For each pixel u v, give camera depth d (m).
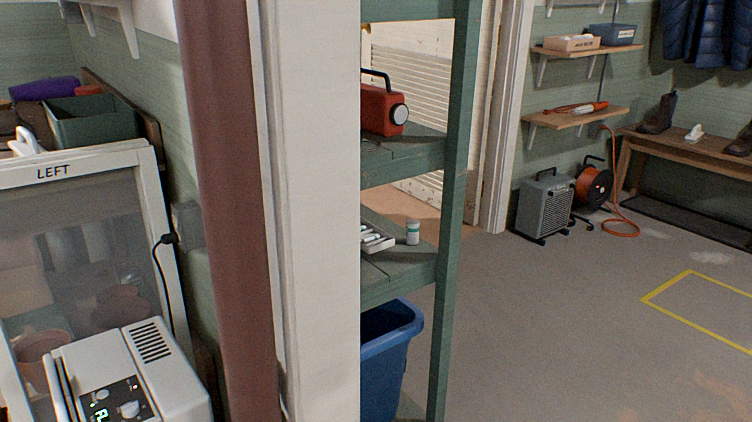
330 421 1.018
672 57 2.868
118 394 1.017
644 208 3.092
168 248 1.305
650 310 2.164
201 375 1.479
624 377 1.802
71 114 1.387
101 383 1.045
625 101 3.106
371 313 1.583
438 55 2.715
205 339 1.463
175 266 1.329
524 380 1.780
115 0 1.213
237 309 0.809
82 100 1.391
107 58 1.611
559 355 1.900
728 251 2.638
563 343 1.961
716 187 2.968
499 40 2.427
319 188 0.806
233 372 0.867
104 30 1.547
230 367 0.865
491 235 2.751
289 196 0.779
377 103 1.137
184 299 1.559
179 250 1.455
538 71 2.509
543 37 2.456
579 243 2.687
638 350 1.933
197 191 1.169
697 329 2.053
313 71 0.730
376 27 3.069
